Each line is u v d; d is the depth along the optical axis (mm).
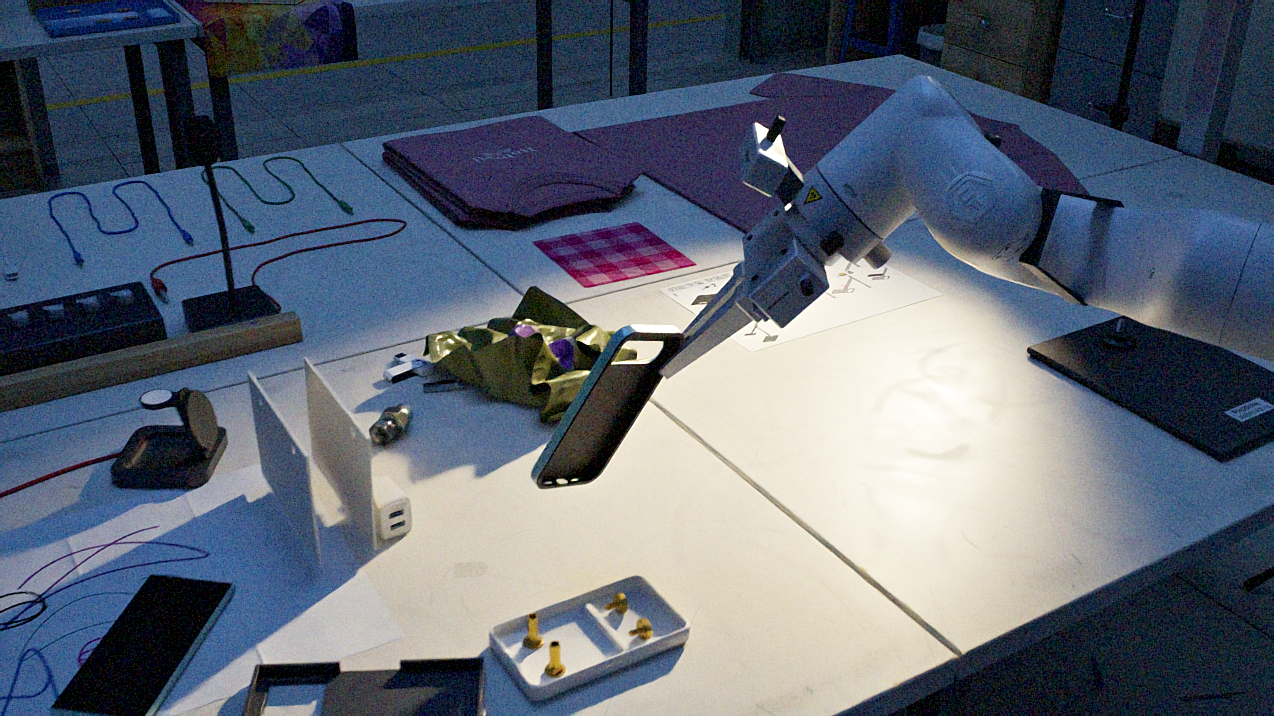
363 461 1020
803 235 915
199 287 1518
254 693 902
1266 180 3690
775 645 970
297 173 1874
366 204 1767
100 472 1160
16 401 1254
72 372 1272
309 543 1037
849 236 901
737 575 1046
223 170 1880
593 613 983
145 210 1734
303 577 1031
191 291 1507
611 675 937
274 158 1925
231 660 941
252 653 948
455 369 1295
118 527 1085
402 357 1352
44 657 938
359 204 1767
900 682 936
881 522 1117
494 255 1618
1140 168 1974
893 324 1466
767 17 5393
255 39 2751
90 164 4099
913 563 1065
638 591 1019
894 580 1044
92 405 1267
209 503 1120
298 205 1760
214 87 2788
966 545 1088
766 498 1157
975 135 853
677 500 1141
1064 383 1348
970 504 1144
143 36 2631
